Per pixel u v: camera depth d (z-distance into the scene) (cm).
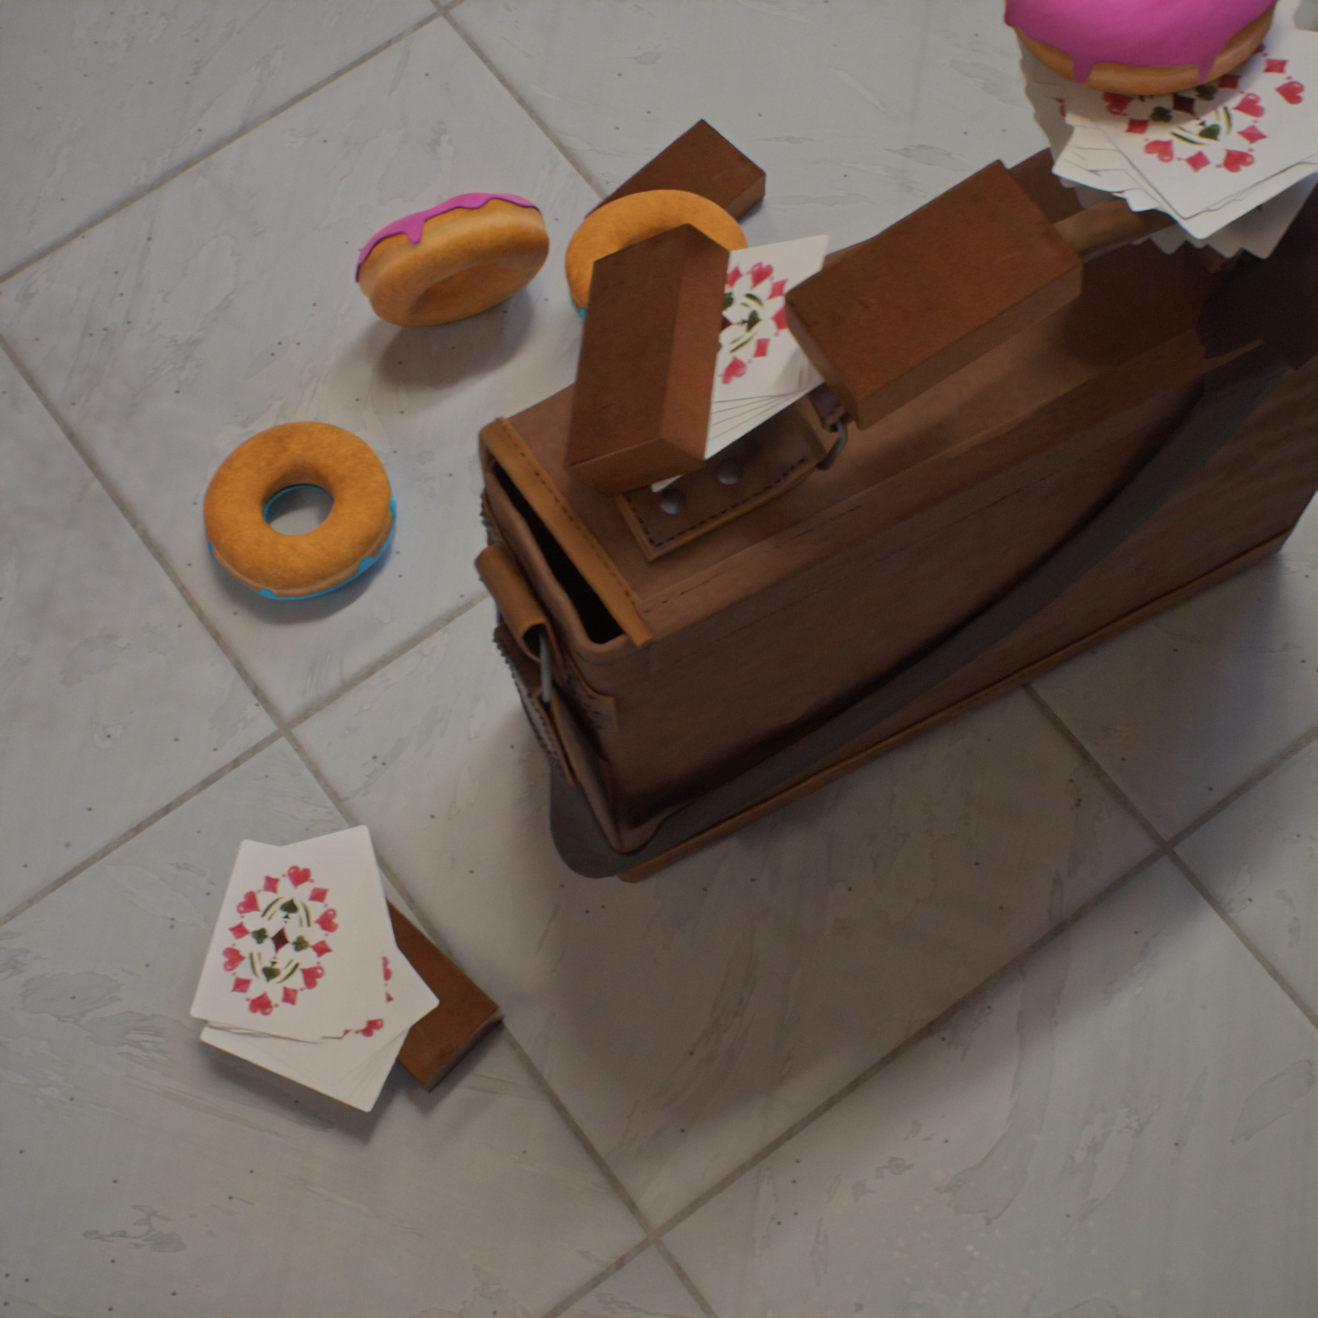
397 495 123.2
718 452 88.3
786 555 87.6
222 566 121.8
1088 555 100.6
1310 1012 112.4
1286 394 98.9
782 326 84.6
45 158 131.3
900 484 88.6
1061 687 118.7
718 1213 109.3
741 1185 109.7
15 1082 112.0
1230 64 84.5
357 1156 110.5
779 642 94.2
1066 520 97.8
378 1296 108.1
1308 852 115.3
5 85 133.2
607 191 130.0
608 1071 111.8
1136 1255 108.3
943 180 129.9
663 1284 108.1
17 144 131.7
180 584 121.6
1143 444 95.7
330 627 120.5
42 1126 111.2
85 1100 111.6
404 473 123.7
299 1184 110.0
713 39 133.6
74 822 116.8
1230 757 117.2
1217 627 119.8
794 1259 108.5
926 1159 110.1
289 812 116.9
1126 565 107.1
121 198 130.3
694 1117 110.9
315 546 118.0
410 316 122.7
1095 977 113.2
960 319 79.2
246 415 125.1
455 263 118.3
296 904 112.1
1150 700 118.4
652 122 131.6
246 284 128.1
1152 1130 110.4
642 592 87.5
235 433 124.7
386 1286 108.3
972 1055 111.8
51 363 126.4
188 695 119.2
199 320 127.3
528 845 116.0
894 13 134.1
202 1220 109.5
